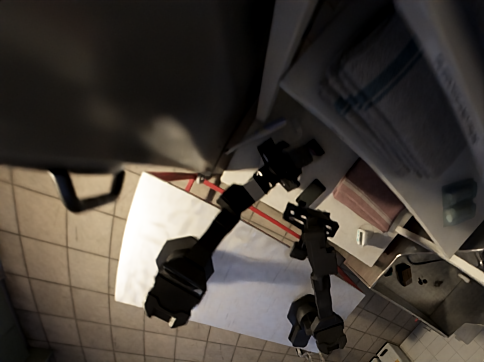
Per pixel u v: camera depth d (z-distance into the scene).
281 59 0.094
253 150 0.371
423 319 1.529
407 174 0.364
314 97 0.177
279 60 0.096
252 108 0.306
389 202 0.707
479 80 0.069
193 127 0.124
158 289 0.237
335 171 0.540
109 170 0.086
